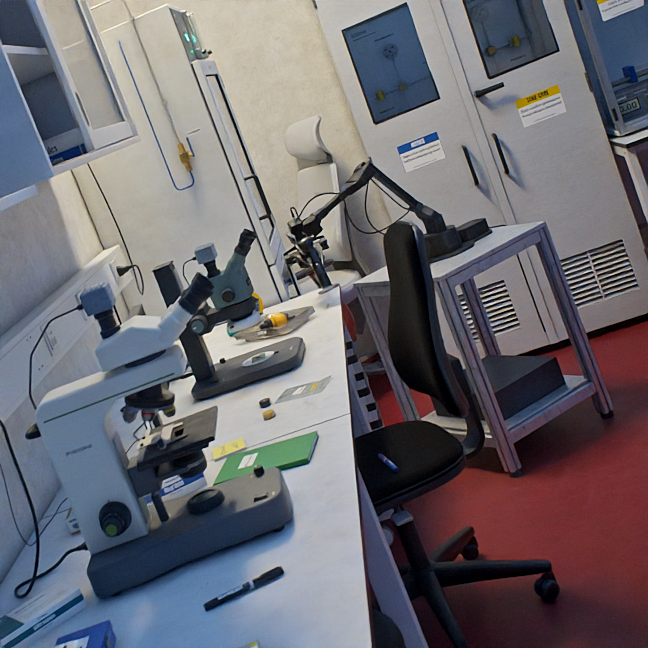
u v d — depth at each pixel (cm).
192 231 392.7
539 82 450.2
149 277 397.9
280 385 284.7
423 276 277.5
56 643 176.5
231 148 385.8
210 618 171.3
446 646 284.9
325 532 185.2
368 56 502.0
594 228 458.1
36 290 310.1
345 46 457.0
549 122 452.6
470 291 415.6
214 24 516.0
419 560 295.6
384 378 523.8
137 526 198.1
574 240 459.9
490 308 470.4
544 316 466.7
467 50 451.4
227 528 191.9
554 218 459.3
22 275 303.2
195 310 190.8
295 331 338.2
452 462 276.2
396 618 244.4
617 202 455.1
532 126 453.7
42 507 259.1
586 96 449.1
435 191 463.2
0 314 276.6
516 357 398.3
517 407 375.3
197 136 386.2
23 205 326.5
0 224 300.8
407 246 278.9
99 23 522.7
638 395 392.7
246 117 522.0
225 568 187.0
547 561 288.1
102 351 192.5
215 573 186.6
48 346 278.5
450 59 452.3
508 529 332.2
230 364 314.7
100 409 195.1
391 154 462.7
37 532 210.0
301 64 514.3
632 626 265.2
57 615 192.1
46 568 221.7
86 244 379.0
